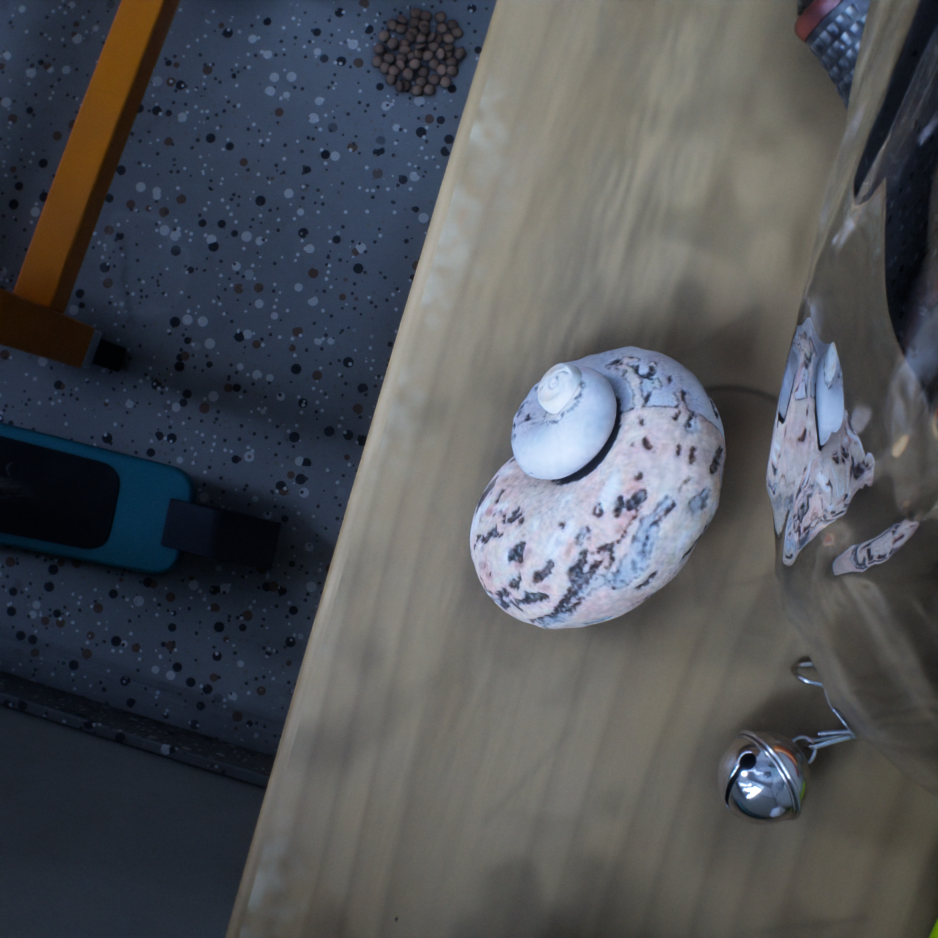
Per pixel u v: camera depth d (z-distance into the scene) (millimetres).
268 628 1221
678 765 418
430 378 420
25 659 1224
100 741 1130
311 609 1221
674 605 418
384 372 1222
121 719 1182
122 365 1225
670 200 420
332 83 1225
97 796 975
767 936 417
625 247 420
